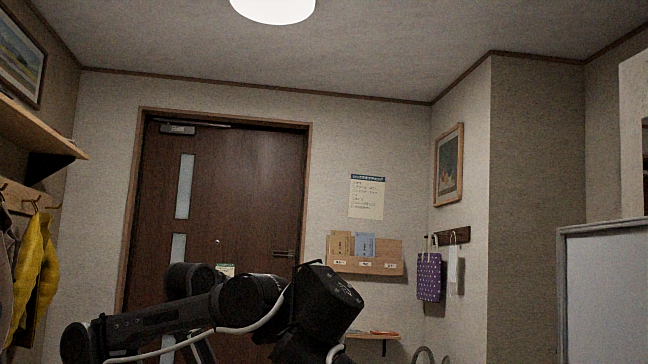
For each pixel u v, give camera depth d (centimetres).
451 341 287.1
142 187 336.7
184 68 319.4
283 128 348.5
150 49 294.2
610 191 245.5
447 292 298.5
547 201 260.3
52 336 302.7
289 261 342.2
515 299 251.1
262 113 337.1
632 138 163.7
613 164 245.1
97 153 320.3
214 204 341.1
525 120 264.9
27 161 259.9
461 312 277.2
